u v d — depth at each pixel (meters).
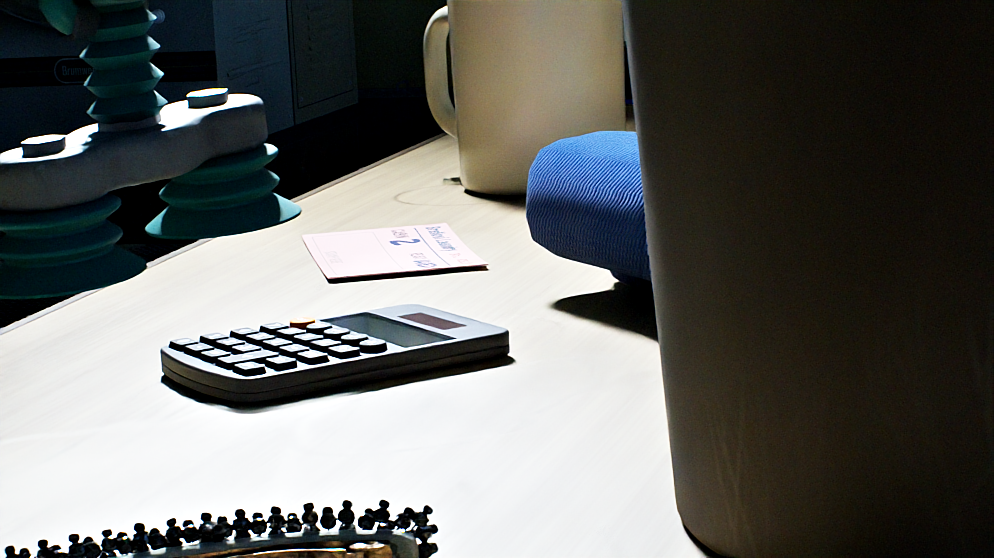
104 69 0.454
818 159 0.446
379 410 0.661
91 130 0.461
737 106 0.458
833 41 0.435
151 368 0.731
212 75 6.545
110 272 0.439
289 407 0.670
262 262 0.908
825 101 0.440
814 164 0.447
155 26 6.571
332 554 0.480
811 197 0.450
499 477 0.585
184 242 6.595
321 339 0.712
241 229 0.471
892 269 0.444
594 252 0.771
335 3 7.427
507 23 1.014
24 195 0.434
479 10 1.019
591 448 0.607
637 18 0.491
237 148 0.473
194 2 6.521
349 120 7.553
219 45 6.556
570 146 0.795
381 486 0.582
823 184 0.447
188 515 0.566
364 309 0.805
